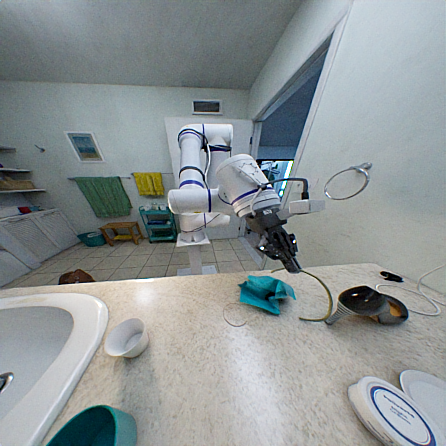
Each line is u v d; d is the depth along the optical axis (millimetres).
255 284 386
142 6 721
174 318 303
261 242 242
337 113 580
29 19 770
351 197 512
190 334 271
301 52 737
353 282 400
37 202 1871
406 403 161
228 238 2294
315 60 697
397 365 222
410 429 145
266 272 449
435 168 354
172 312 317
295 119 2111
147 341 253
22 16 756
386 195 450
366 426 166
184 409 182
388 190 444
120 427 133
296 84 861
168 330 279
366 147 492
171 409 182
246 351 243
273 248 232
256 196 239
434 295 352
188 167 444
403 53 391
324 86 622
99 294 372
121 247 2038
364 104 488
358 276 424
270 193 247
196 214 837
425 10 350
